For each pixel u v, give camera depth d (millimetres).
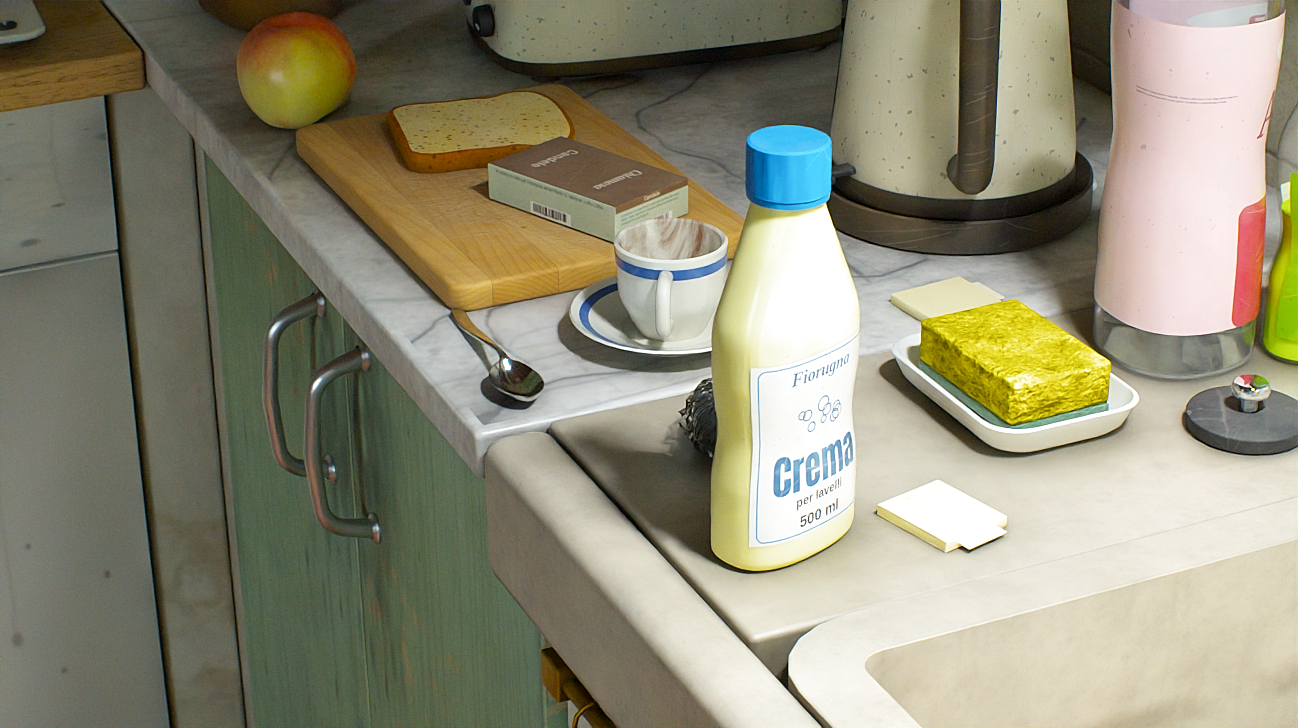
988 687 1239
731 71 1918
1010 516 1312
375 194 1659
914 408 1422
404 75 1917
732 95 1871
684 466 1364
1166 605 1267
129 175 2062
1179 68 1368
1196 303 1424
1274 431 1368
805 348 1221
